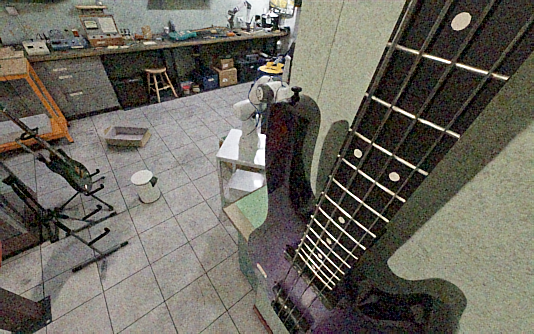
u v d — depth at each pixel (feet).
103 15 8.751
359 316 0.828
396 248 1.095
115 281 4.936
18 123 4.461
